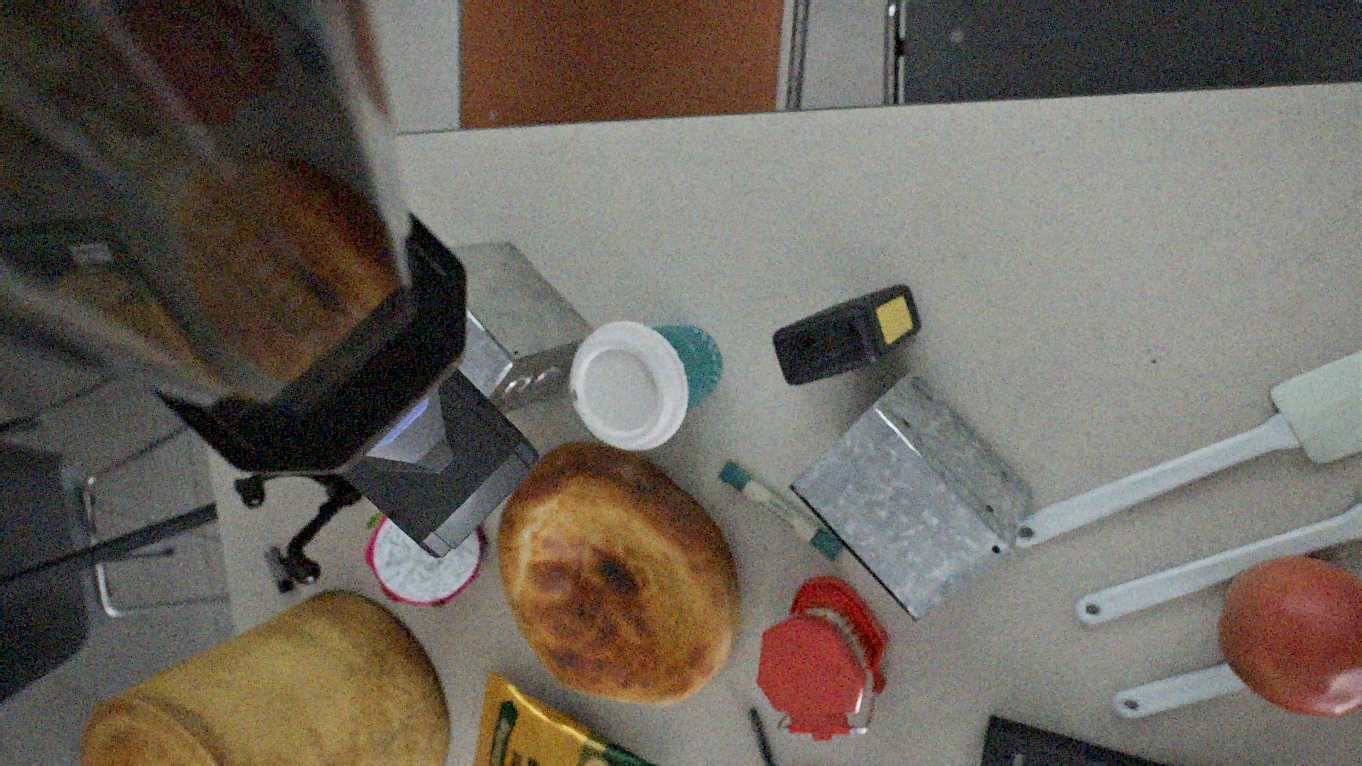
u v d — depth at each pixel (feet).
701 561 2.027
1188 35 2.306
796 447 2.004
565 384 2.255
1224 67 2.287
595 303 2.160
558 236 2.166
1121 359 1.661
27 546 5.684
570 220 2.140
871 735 2.080
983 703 1.936
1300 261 1.501
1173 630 1.725
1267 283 1.529
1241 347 1.568
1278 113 1.470
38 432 8.066
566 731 2.373
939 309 1.793
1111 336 1.660
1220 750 1.734
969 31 2.533
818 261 1.885
